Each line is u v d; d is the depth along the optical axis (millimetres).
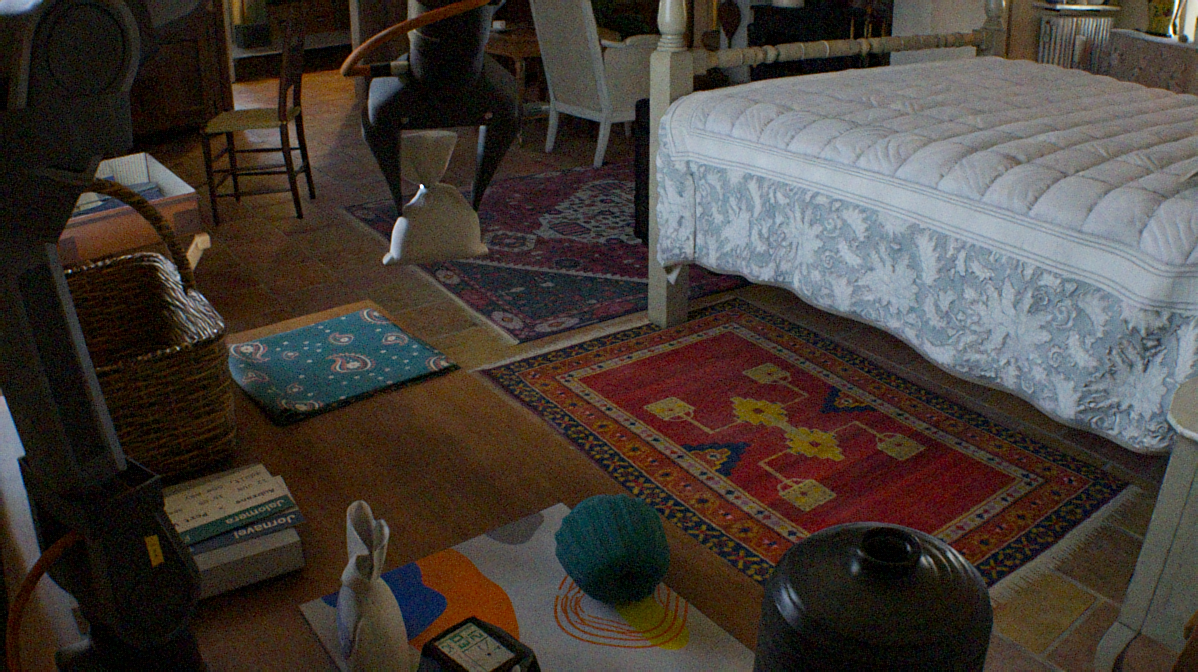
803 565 432
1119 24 6174
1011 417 2414
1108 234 1692
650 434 2355
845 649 389
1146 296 1615
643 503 670
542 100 5810
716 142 2486
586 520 647
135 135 5523
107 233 2085
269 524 686
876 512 2025
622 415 2445
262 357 1019
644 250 3624
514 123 738
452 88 669
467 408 922
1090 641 1608
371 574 566
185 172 4971
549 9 4691
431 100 682
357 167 4927
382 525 547
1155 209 1675
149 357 733
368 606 559
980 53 3625
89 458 435
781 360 2734
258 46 8495
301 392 943
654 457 2255
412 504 770
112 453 447
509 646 507
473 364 2741
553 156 5067
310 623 625
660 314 2949
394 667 558
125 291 971
